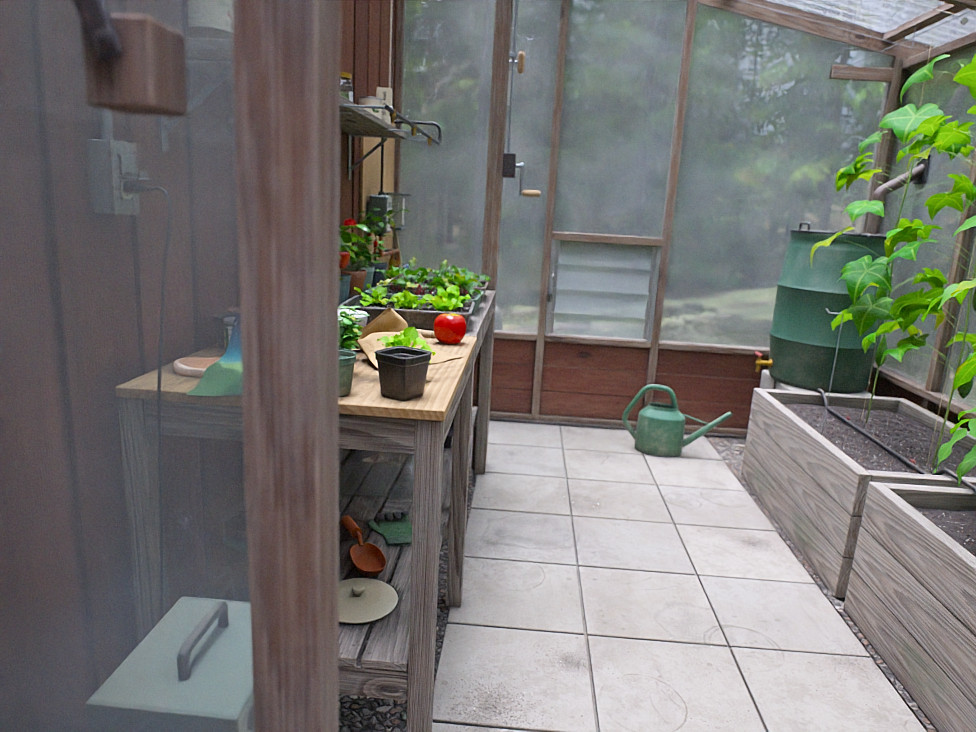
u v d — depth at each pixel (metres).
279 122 0.513
